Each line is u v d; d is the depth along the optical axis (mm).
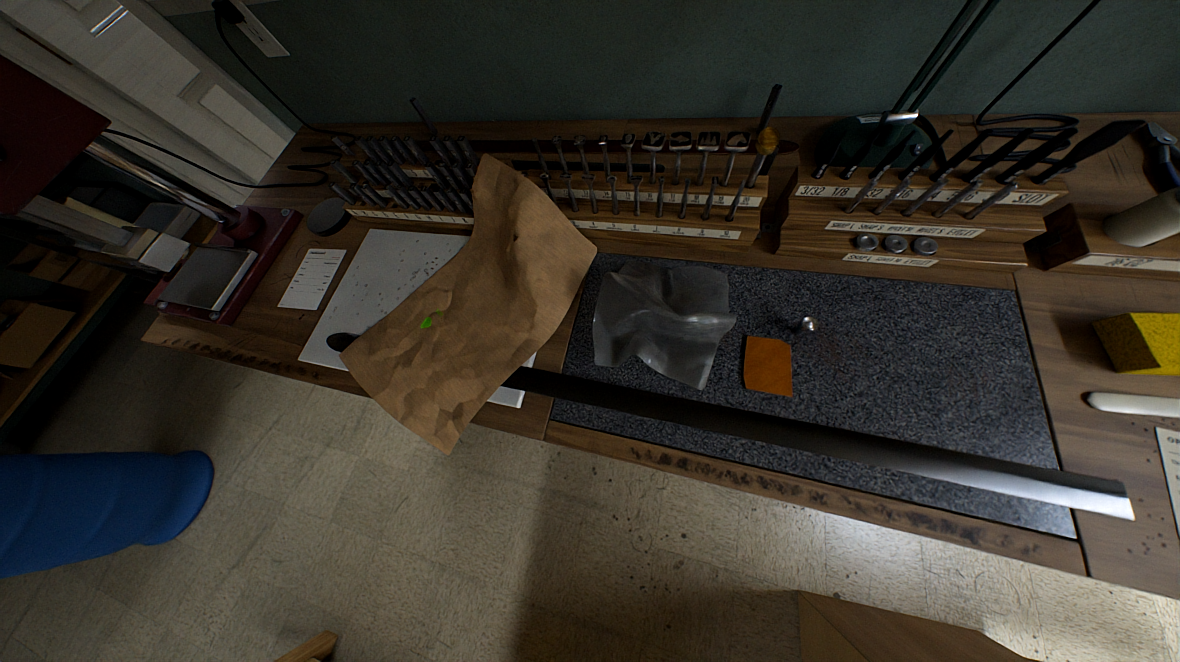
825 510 329
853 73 463
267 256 609
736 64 484
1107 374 330
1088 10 341
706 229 424
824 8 406
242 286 581
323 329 519
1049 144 310
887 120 419
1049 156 430
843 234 415
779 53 460
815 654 862
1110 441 310
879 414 352
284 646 1172
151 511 1285
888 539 993
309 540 1301
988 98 457
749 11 424
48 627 1353
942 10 385
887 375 365
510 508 1215
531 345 442
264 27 588
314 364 512
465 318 478
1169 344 307
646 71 520
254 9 562
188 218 1401
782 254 439
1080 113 446
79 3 941
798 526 1044
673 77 520
